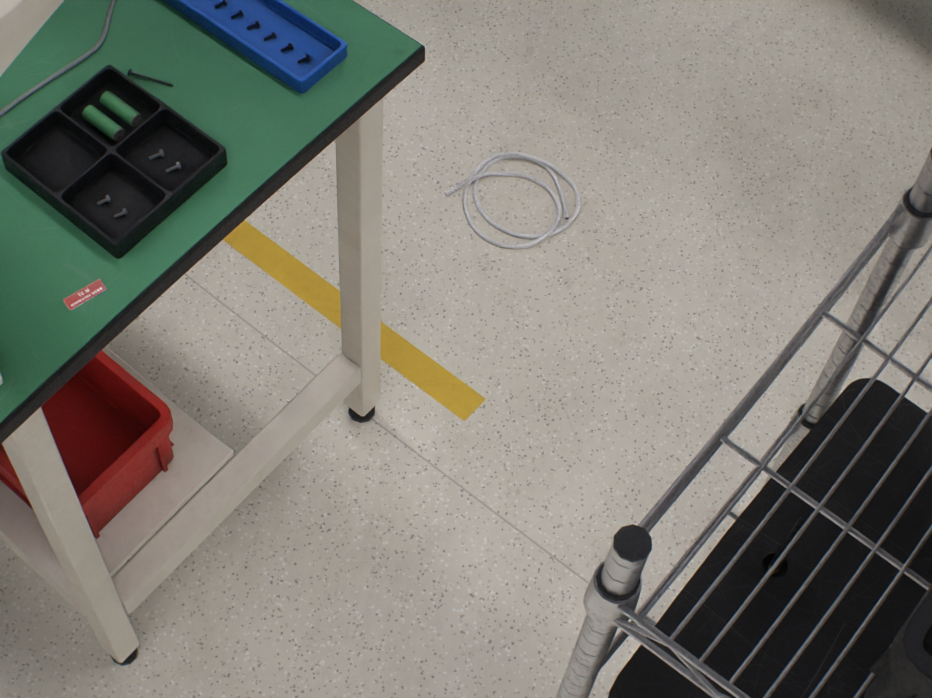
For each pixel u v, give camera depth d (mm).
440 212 2430
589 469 2213
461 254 2391
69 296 1383
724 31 2666
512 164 2486
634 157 2508
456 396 2262
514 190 2460
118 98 1485
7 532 1906
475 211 2435
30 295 1382
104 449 1969
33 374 1340
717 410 2274
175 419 2004
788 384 2303
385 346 2299
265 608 2077
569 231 2425
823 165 2524
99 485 1818
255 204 1465
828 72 2633
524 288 2365
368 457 2204
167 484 1955
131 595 1886
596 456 2225
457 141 2504
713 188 2485
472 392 2267
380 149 1698
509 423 2245
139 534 1917
